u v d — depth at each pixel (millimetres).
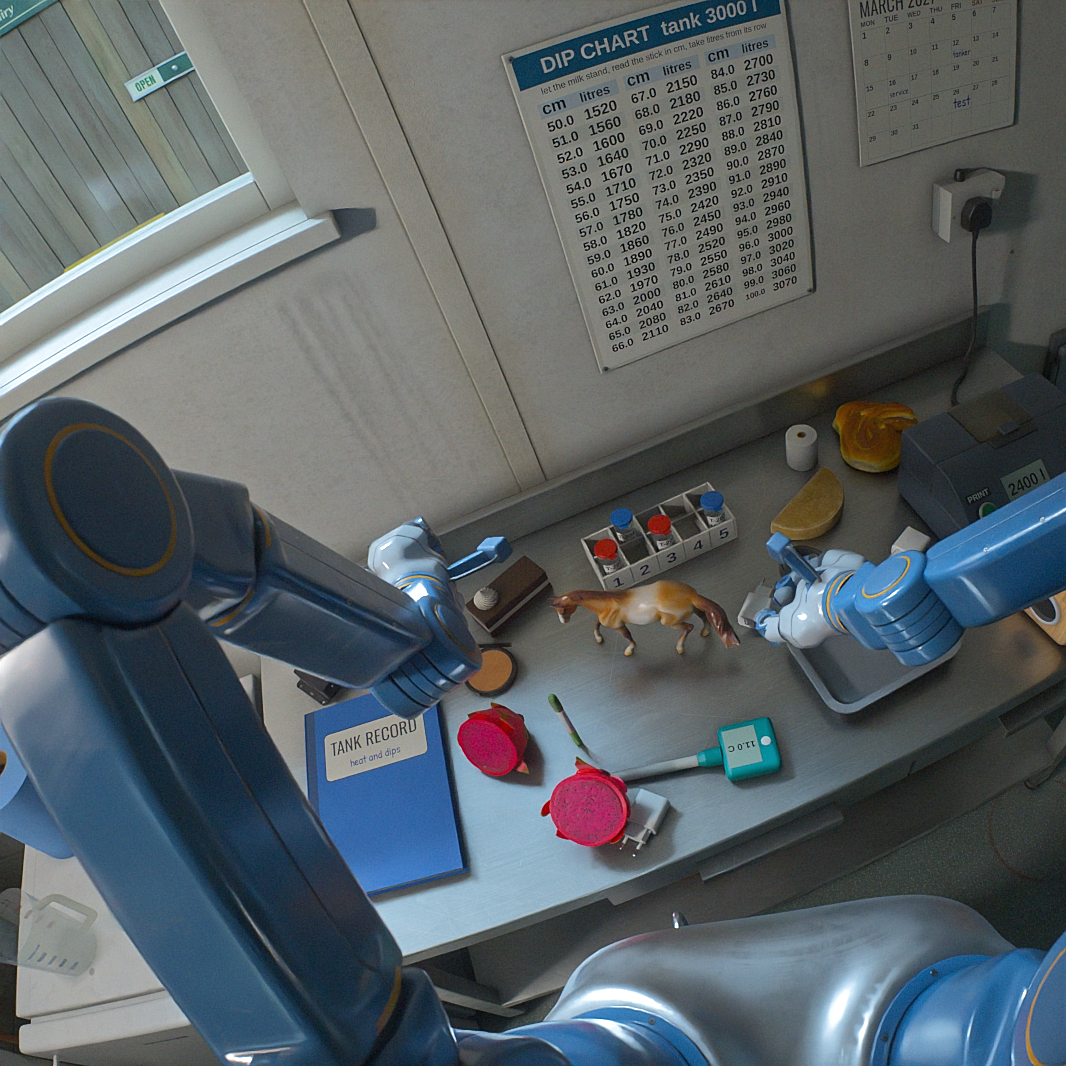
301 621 395
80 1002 939
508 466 1157
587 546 1139
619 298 991
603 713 983
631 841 862
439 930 852
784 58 794
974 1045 298
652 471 1198
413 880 884
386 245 857
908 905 465
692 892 1431
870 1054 372
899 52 809
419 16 677
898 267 1075
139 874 241
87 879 1084
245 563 340
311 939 258
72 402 255
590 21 723
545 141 810
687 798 876
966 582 484
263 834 264
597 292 976
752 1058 406
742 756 864
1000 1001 311
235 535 341
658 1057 387
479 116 775
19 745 243
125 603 243
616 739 954
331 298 885
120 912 248
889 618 529
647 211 908
